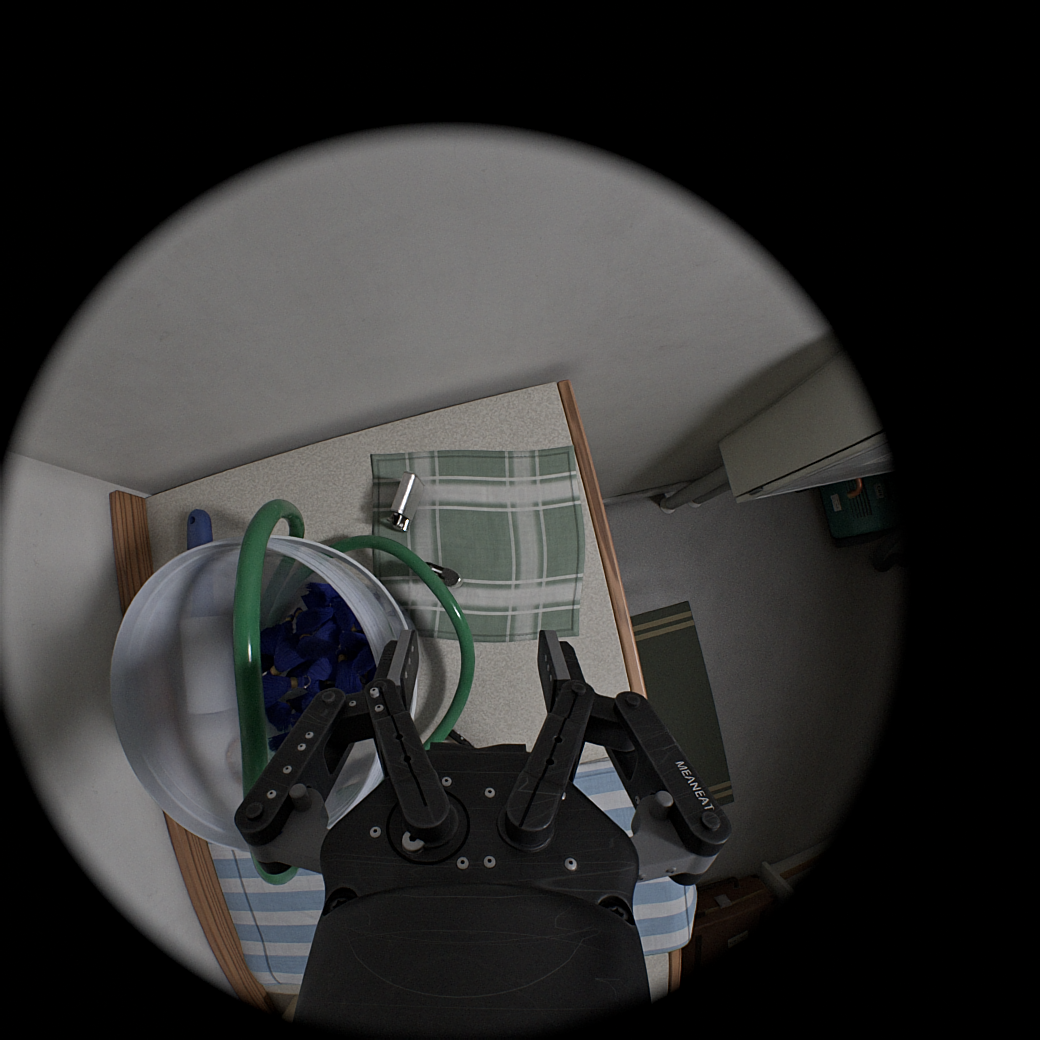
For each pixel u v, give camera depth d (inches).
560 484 16.20
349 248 8.82
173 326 9.65
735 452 29.88
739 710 46.84
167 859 15.34
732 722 46.88
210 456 17.38
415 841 3.82
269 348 11.67
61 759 12.04
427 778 4.22
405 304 11.19
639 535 49.05
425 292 10.86
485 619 16.35
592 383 18.32
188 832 16.35
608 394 19.78
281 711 14.81
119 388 11.27
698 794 4.12
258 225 7.52
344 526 17.19
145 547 17.88
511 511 16.40
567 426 16.30
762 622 46.91
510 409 16.58
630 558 49.08
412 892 2.67
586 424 23.29
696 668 47.50
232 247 7.88
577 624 15.93
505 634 16.23
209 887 16.41
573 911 2.54
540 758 4.50
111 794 13.75
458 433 16.79
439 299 11.26
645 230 9.51
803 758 45.50
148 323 9.22
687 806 4.00
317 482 17.41
